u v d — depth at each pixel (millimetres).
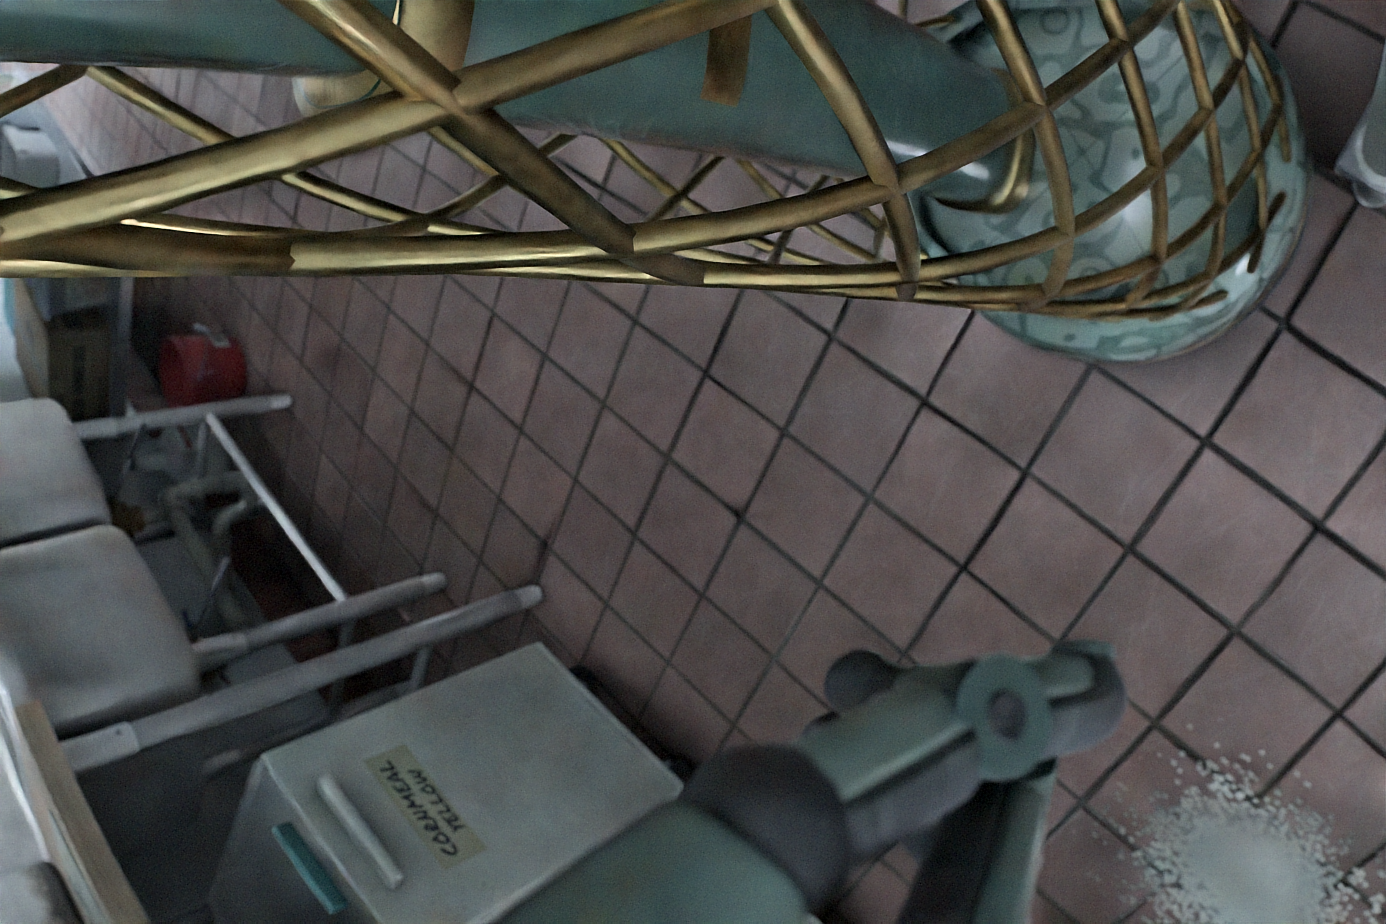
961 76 623
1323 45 711
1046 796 111
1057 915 1093
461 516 1721
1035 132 303
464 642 1807
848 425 1155
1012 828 100
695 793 85
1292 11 723
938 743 90
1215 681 916
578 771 1273
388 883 997
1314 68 723
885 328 1094
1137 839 1005
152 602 1352
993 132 272
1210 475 883
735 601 1334
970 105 644
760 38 427
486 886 1058
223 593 1723
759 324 1208
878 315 1096
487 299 1548
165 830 1459
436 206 1590
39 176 2365
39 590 1258
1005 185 749
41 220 125
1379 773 808
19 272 175
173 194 133
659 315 1313
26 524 1381
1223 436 866
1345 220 743
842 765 87
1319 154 742
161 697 1270
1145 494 933
